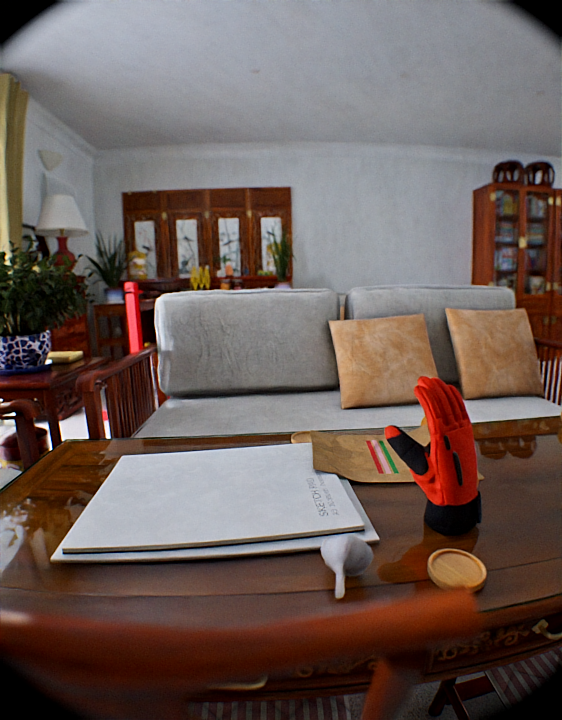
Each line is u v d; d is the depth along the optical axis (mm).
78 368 1340
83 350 3041
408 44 2233
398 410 1425
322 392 1706
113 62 2314
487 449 781
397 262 4436
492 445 800
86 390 1029
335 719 435
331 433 904
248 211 4188
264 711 456
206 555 467
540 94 2698
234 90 2857
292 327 1648
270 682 384
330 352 1673
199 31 2078
